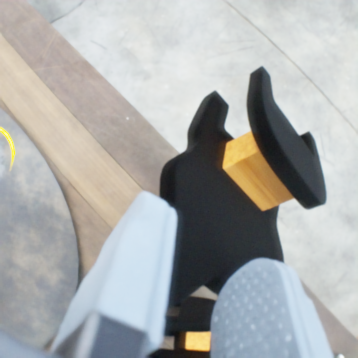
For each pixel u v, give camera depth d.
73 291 0.291
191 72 1.169
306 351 0.057
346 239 1.071
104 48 1.208
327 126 1.107
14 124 0.307
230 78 1.154
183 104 1.165
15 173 0.298
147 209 0.073
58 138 0.311
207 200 0.122
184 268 0.095
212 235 0.114
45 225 0.292
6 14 0.328
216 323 0.093
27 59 0.320
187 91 1.166
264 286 0.083
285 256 1.093
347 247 1.068
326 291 1.065
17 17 0.326
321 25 1.130
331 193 1.090
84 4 1.231
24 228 0.293
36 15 0.323
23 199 0.295
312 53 1.128
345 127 1.099
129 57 1.196
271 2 1.156
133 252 0.057
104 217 0.302
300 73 1.129
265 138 0.118
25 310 0.289
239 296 0.092
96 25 1.218
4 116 0.307
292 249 1.092
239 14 1.165
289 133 0.135
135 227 0.064
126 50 1.199
